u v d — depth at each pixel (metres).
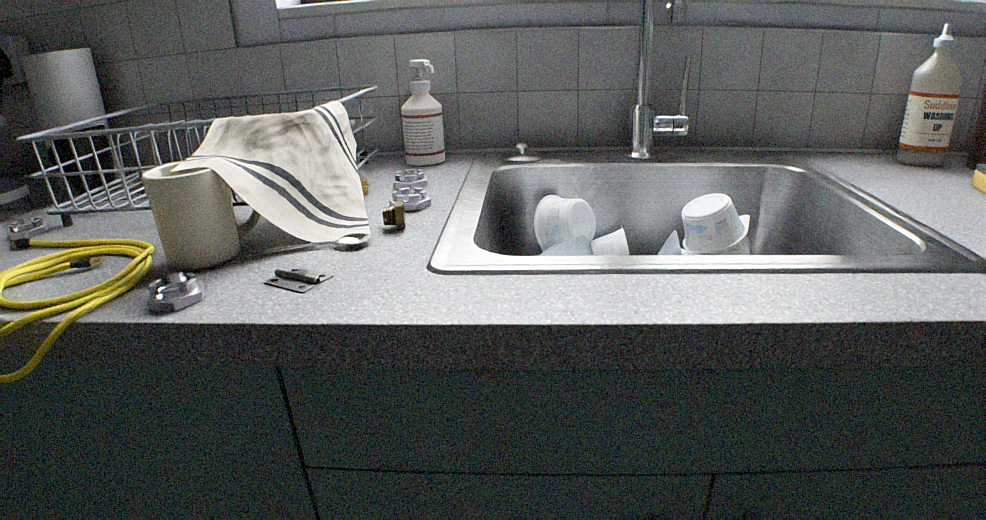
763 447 0.503
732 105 0.908
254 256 0.567
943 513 0.528
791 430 0.492
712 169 0.848
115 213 0.749
